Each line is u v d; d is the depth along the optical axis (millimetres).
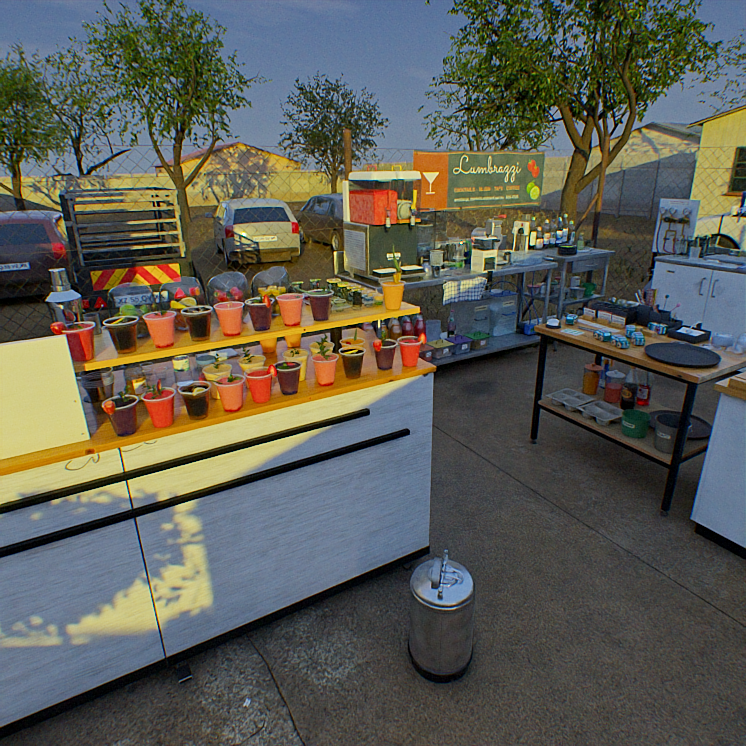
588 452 3169
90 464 1429
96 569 1528
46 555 1442
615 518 2570
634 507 2650
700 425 2817
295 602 1961
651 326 2878
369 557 2088
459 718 1643
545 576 2213
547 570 2246
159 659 1732
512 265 4247
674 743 1555
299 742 1580
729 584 2147
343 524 1965
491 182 4671
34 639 1495
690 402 2350
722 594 2097
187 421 1550
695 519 2423
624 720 1625
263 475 1698
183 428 1527
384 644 1908
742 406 2149
